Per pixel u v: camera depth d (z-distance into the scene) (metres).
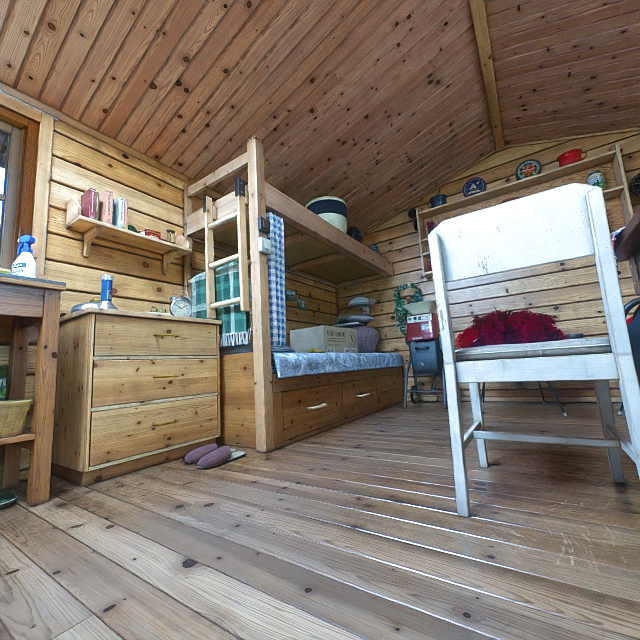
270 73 1.809
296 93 1.952
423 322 2.896
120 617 0.554
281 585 0.610
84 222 1.579
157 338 1.547
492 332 2.680
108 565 0.711
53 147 1.631
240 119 1.999
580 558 0.634
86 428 1.261
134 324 1.465
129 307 1.842
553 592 0.549
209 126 1.981
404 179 3.048
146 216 1.999
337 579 0.618
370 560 0.670
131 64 1.568
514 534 0.734
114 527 0.891
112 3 1.351
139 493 1.142
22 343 1.381
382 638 0.479
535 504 0.873
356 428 2.059
